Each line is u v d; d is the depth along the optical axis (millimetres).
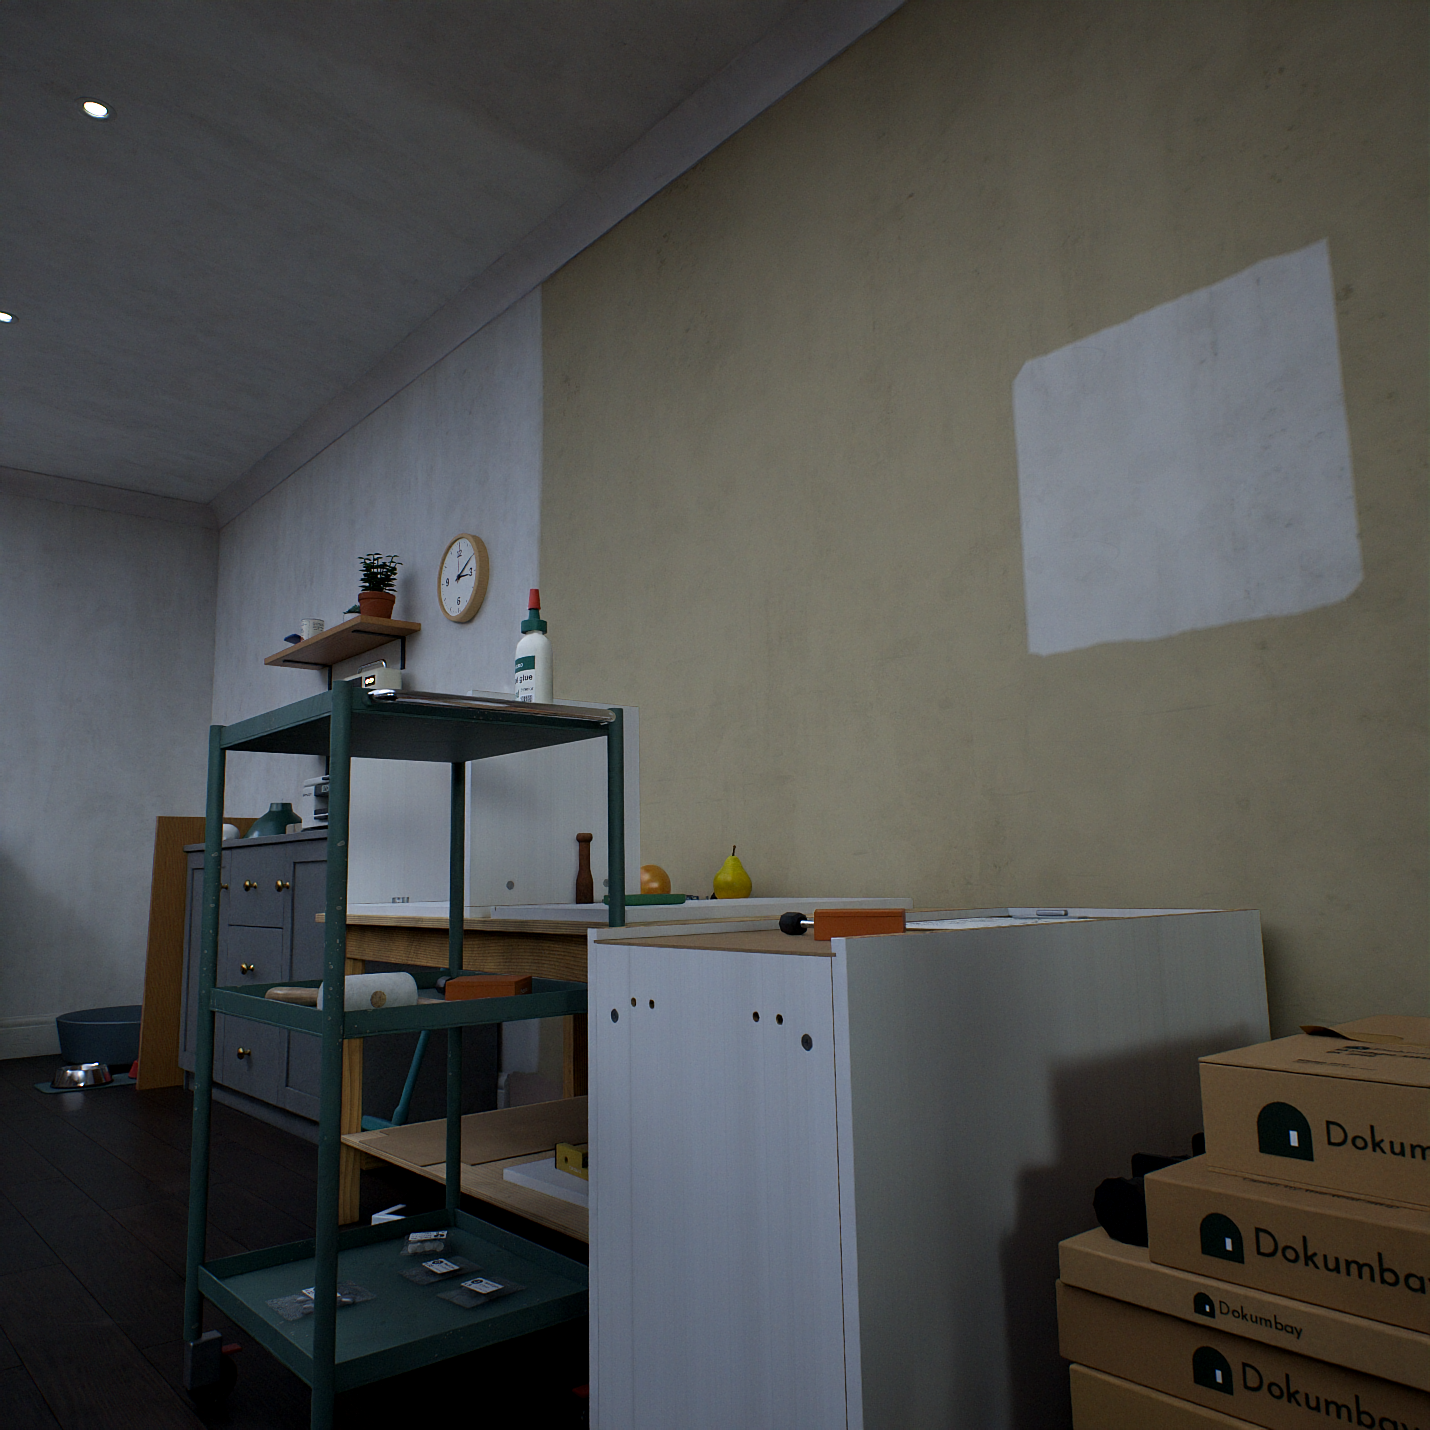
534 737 1493
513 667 3103
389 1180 2534
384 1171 2501
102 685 4871
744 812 2336
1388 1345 788
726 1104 1089
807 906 1757
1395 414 1446
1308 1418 834
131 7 2245
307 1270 1508
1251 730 1555
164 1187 2510
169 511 5118
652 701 2606
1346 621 1472
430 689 3479
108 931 4773
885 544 2095
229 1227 2207
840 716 2149
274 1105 3141
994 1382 1044
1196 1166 962
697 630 2500
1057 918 1535
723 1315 1070
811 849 2180
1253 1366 865
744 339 2453
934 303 2049
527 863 1950
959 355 1995
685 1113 1134
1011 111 1949
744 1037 1077
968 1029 1081
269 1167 2671
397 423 3821
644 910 1555
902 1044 1019
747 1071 1070
